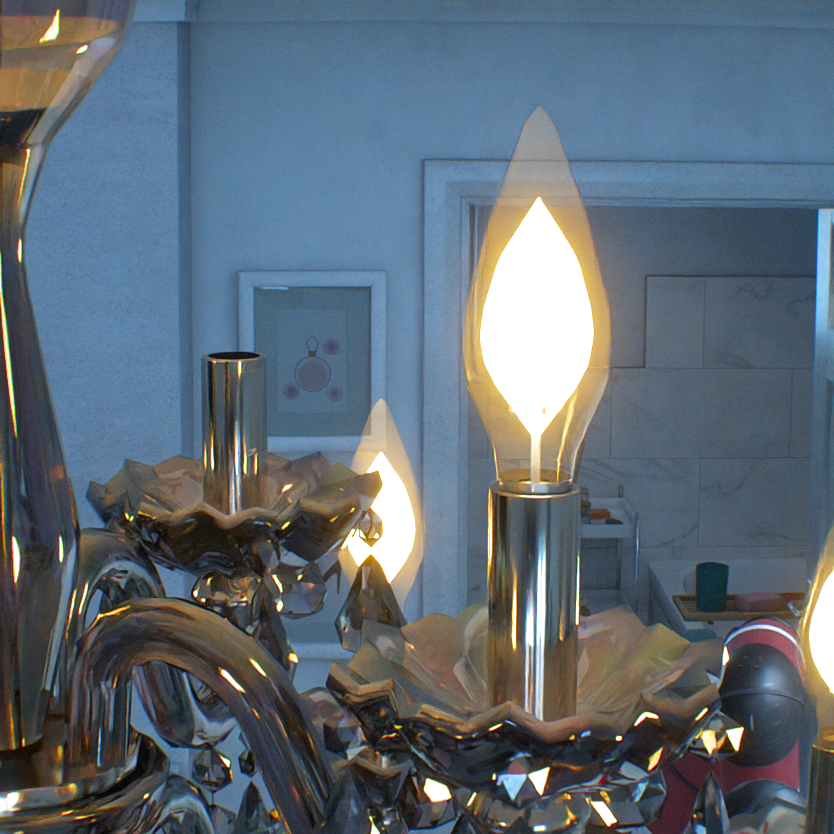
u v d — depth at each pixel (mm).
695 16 3517
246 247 3566
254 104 3525
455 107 3540
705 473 6899
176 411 3307
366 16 3494
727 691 2299
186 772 3412
